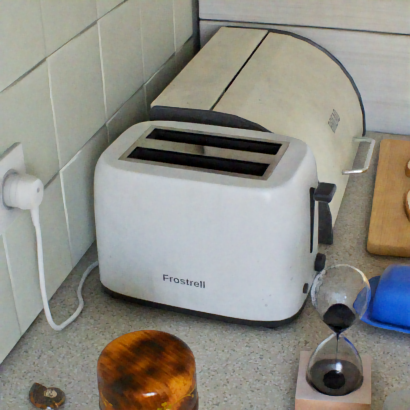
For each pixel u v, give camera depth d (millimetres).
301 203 933
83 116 1082
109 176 962
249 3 1445
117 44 1162
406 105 1450
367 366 893
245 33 1397
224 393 893
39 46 940
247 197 907
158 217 955
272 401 880
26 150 942
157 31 1312
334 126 1257
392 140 1391
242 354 950
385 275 986
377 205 1201
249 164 962
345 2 1393
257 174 964
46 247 1022
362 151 1402
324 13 1414
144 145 1004
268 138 1013
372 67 1435
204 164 983
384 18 1386
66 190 1059
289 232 926
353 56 1436
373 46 1416
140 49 1251
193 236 949
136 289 1018
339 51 1439
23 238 961
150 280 1003
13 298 953
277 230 919
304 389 865
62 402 880
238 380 911
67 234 1078
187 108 1116
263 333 983
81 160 1093
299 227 938
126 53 1199
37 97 951
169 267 983
